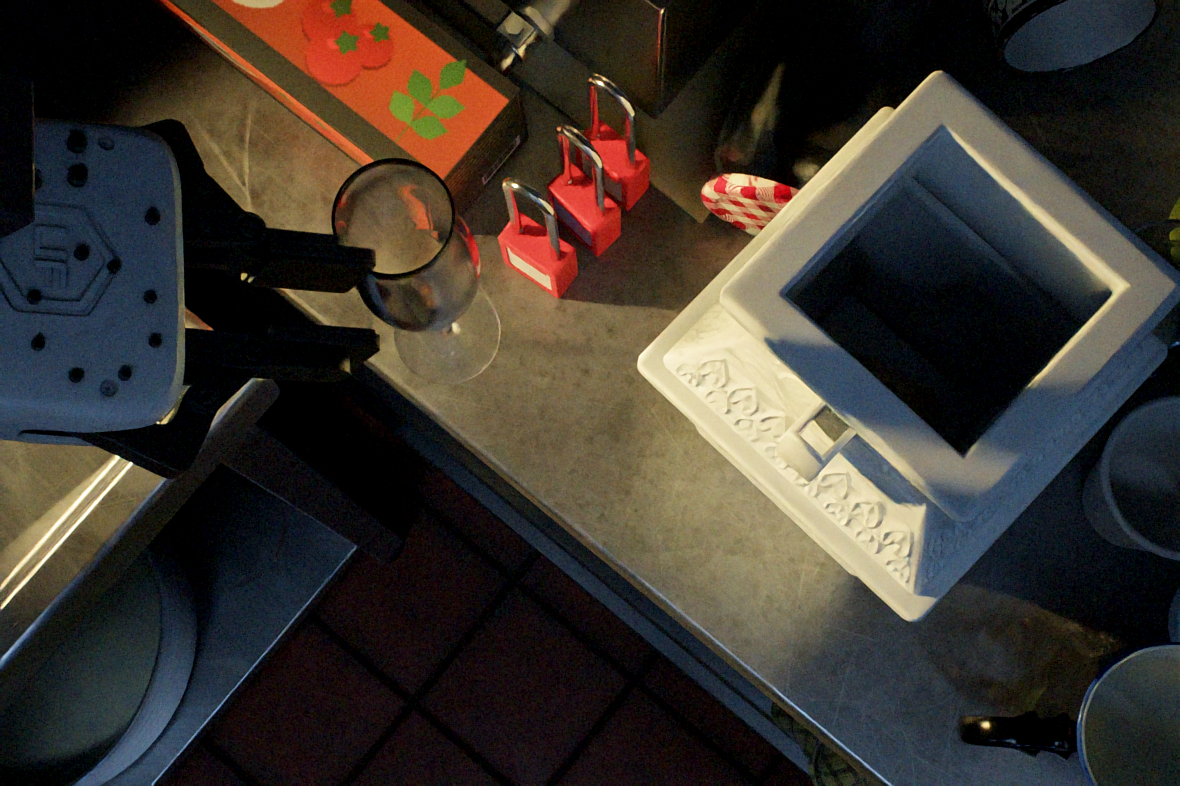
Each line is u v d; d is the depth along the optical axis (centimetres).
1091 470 86.7
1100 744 85.2
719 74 92.7
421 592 172.0
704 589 87.6
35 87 93.5
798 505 71.5
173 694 145.7
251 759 169.0
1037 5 85.5
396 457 174.8
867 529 70.0
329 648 171.0
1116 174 91.7
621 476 88.8
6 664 84.1
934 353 86.3
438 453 150.5
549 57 93.0
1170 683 80.1
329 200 92.0
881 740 86.1
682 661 146.6
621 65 86.6
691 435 89.2
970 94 62.8
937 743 86.0
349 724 169.6
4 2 94.4
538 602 171.9
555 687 170.0
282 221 91.8
